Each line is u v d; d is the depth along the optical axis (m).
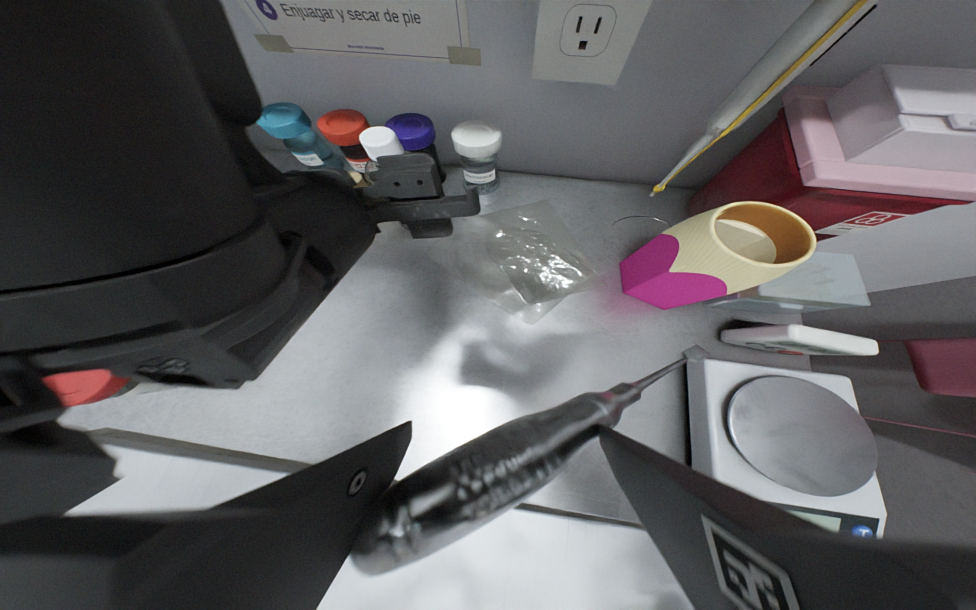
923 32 0.178
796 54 0.154
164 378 0.085
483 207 0.337
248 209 0.056
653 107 0.253
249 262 0.056
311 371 0.265
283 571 0.051
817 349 0.214
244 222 0.055
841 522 0.191
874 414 0.553
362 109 0.303
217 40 0.071
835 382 0.222
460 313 0.285
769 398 0.210
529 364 0.264
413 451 0.238
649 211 0.331
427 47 0.229
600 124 0.279
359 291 0.297
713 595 0.053
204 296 0.050
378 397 0.255
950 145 0.156
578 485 0.226
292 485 0.060
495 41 0.218
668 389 0.253
